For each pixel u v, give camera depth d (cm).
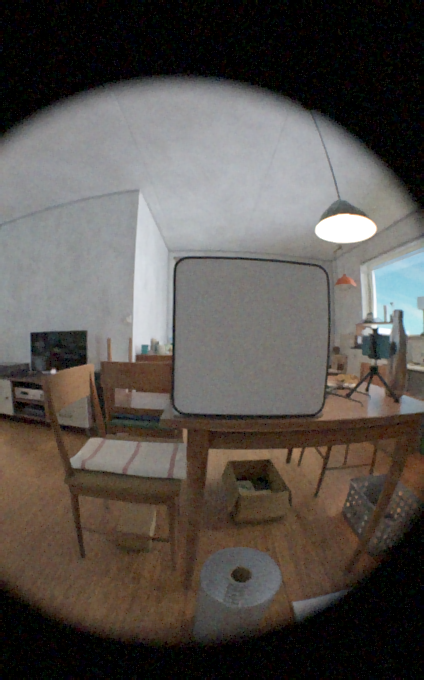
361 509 77.6
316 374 47.8
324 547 73.8
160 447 96.0
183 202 252.3
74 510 70.9
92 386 103.2
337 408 53.6
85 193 217.4
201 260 48.5
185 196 237.9
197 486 56.8
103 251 233.5
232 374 50.1
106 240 231.9
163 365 116.0
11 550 66.8
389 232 210.0
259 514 96.4
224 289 48.6
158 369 116.1
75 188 203.7
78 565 69.5
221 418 50.4
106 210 228.4
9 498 102.5
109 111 103.0
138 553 81.5
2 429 197.0
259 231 320.7
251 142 136.4
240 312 48.7
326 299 45.9
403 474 109.9
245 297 48.2
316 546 75.8
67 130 114.7
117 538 89.8
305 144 123.5
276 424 47.5
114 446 95.1
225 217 286.9
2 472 126.4
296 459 163.4
